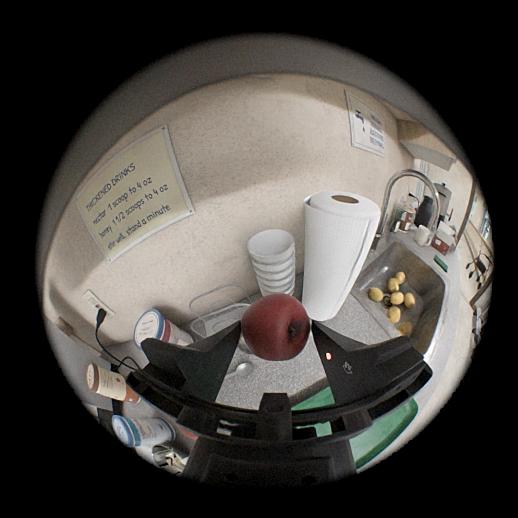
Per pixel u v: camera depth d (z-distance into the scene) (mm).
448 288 172
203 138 131
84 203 64
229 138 146
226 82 70
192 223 208
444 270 229
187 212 190
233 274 318
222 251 269
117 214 123
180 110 82
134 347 265
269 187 227
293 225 305
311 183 253
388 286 445
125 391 100
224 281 319
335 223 132
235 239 265
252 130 149
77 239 77
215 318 346
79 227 74
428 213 379
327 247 159
